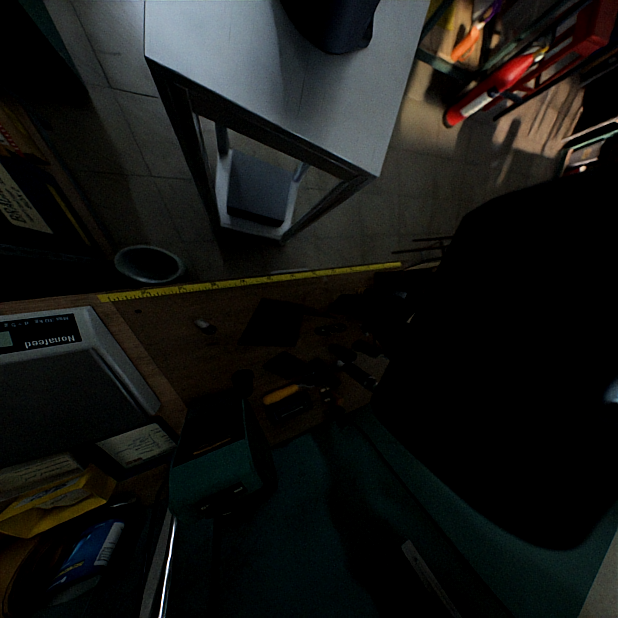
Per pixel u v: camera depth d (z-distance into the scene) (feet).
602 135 5.720
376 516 1.070
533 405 0.187
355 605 0.797
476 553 0.900
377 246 4.460
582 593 0.768
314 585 0.858
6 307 0.688
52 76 1.759
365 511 1.097
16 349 0.651
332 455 1.447
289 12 0.741
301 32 0.780
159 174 2.526
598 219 0.196
